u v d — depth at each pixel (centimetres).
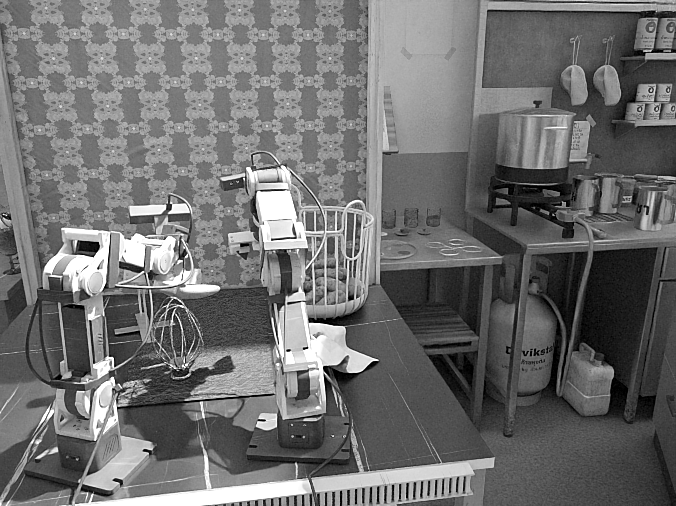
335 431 105.5
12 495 91.1
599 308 264.9
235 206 171.7
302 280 109.2
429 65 260.5
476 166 263.9
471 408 238.7
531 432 242.5
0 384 123.9
